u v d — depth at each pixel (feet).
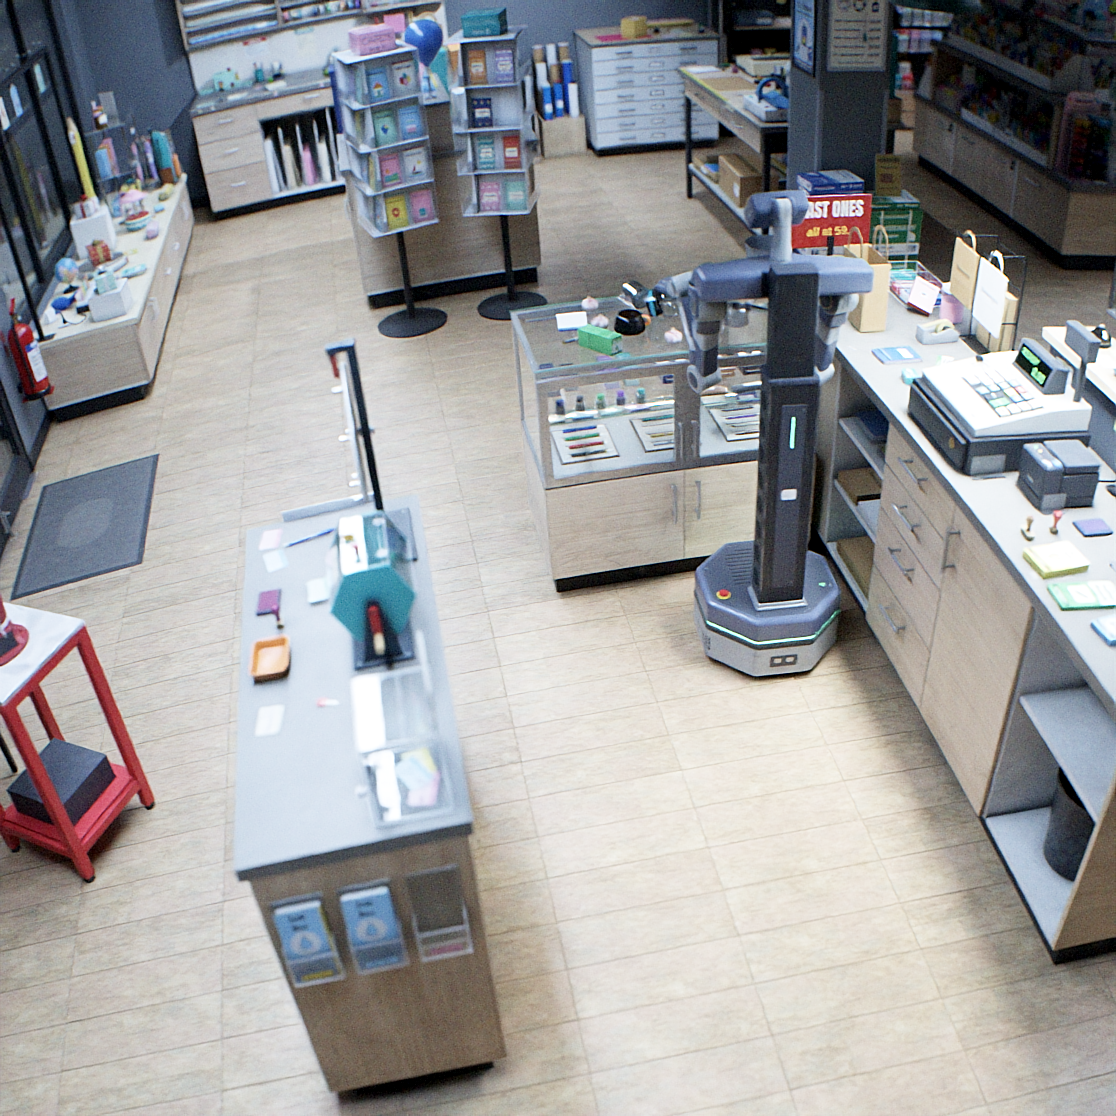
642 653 13.115
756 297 9.715
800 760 11.870
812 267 9.375
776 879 10.936
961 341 11.530
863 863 10.973
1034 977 10.018
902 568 11.049
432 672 8.496
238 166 24.383
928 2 8.170
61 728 13.355
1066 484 9.145
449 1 23.790
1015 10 19.322
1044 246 20.558
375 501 9.298
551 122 25.376
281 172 25.488
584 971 10.478
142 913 11.385
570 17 24.540
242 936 11.078
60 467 17.767
